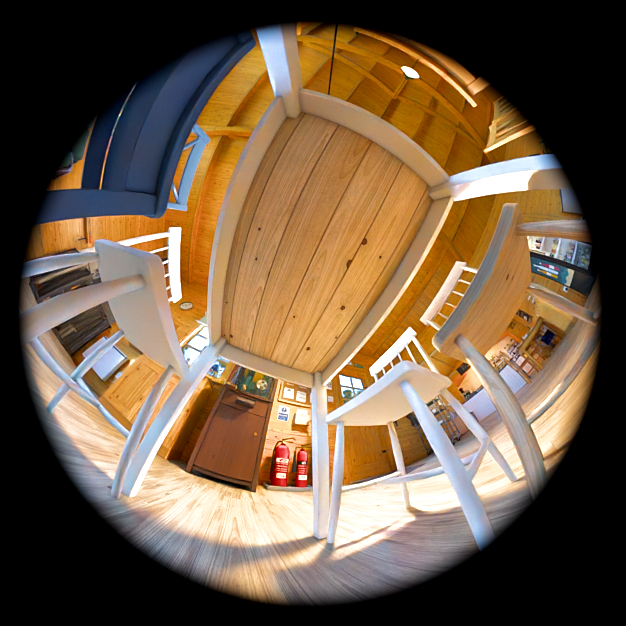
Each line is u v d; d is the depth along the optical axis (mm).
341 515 204
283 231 372
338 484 219
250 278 451
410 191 275
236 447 661
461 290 2144
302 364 675
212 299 410
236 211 310
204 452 514
